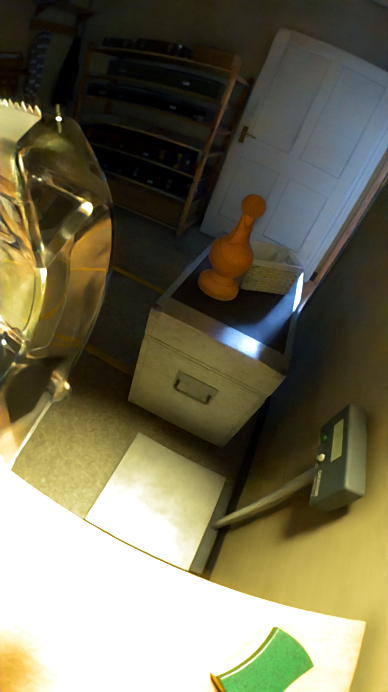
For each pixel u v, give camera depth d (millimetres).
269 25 1481
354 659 198
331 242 2395
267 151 2080
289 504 692
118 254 2097
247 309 1016
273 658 181
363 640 233
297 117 1829
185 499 1051
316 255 2504
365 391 640
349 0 1103
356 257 1170
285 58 1547
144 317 1736
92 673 154
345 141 1807
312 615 238
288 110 1818
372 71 1363
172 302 918
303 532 553
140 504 988
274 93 1765
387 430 486
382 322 708
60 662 152
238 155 2182
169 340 928
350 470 442
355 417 531
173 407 1144
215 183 2567
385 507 378
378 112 1549
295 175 2122
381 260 880
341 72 1471
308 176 2087
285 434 1012
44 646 159
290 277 1087
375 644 212
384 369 601
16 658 140
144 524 941
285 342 959
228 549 864
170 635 200
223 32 1627
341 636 221
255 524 804
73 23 1674
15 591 186
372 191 2067
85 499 988
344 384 769
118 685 151
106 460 1120
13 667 132
